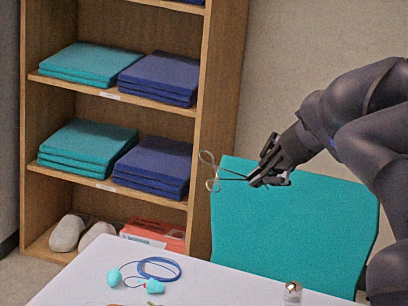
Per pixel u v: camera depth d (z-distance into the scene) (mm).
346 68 3070
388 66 1472
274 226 2334
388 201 1338
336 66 3080
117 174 3141
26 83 3114
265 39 3135
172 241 3265
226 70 3041
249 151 3308
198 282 1947
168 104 2972
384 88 1465
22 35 3041
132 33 3290
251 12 3118
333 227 2288
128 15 3270
